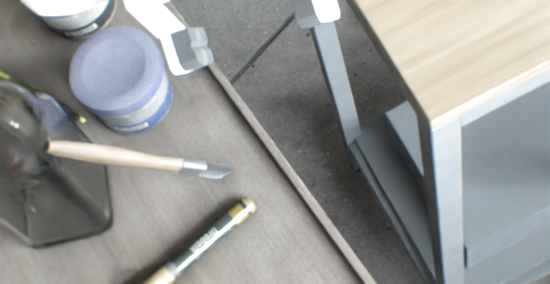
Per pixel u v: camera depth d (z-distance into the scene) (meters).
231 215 0.803
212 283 0.797
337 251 0.787
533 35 0.817
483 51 0.820
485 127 1.461
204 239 0.798
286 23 1.903
